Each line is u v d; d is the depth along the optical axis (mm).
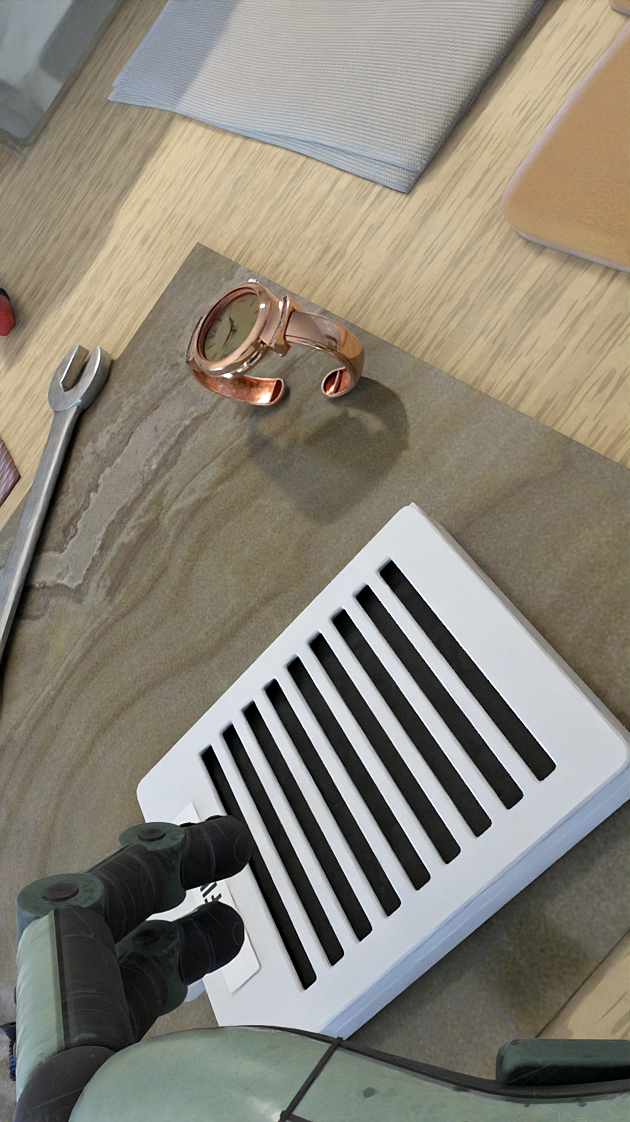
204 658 279
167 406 347
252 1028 87
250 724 239
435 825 192
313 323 253
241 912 211
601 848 180
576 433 223
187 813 234
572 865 183
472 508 233
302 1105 75
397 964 181
